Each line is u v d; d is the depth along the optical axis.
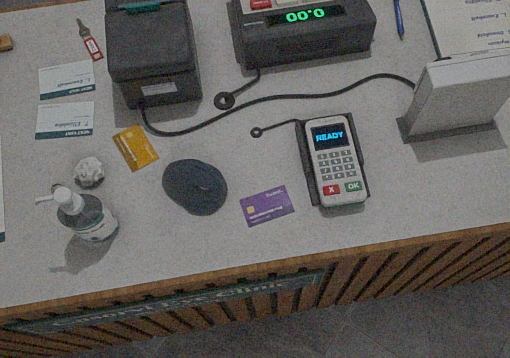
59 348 1.437
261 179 0.915
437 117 0.884
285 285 1.104
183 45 0.868
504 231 0.877
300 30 0.933
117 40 0.875
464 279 1.523
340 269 1.083
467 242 1.032
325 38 0.954
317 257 0.859
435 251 1.065
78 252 0.873
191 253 0.866
